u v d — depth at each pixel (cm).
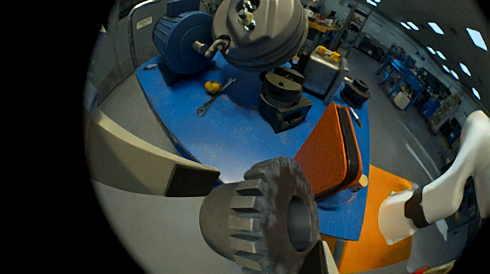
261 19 16.5
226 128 22.9
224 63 36.4
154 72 23.6
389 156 148.5
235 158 19.9
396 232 18.9
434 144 262.4
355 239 15.4
